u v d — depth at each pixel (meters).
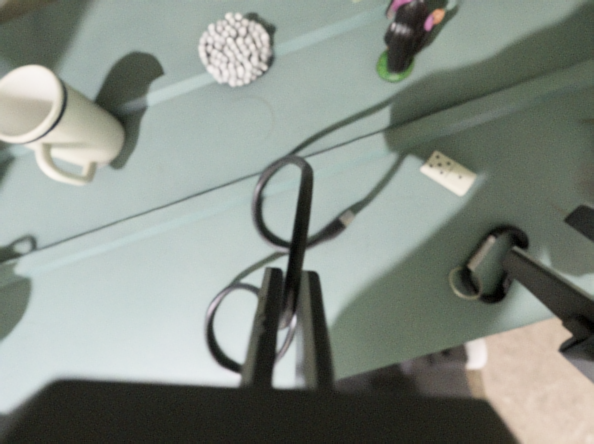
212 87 0.300
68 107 0.234
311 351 0.070
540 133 0.245
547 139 0.244
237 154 0.282
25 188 0.310
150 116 0.304
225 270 0.262
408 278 0.238
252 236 0.264
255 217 0.258
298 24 0.288
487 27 0.270
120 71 0.321
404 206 0.250
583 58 0.252
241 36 0.286
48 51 0.342
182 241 0.273
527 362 0.893
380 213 0.252
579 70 0.241
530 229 0.232
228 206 0.269
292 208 0.264
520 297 0.224
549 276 0.160
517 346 0.905
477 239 0.237
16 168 0.316
